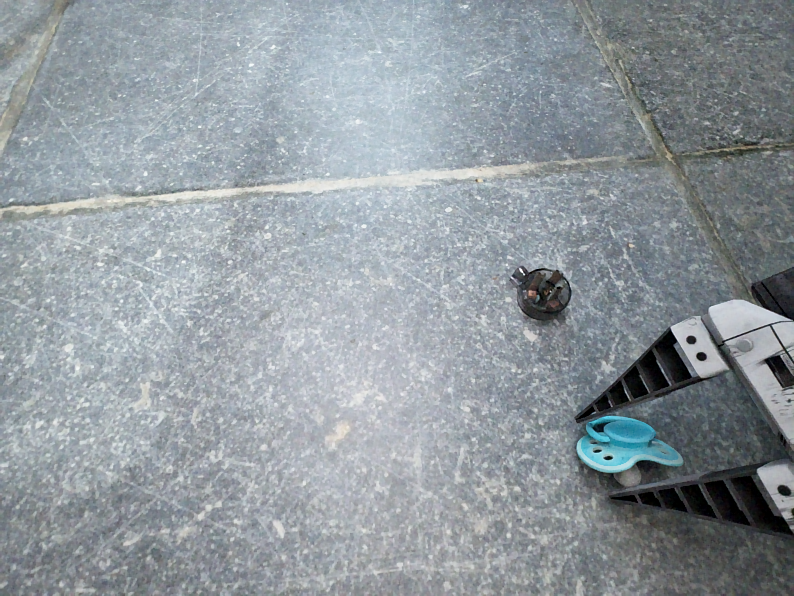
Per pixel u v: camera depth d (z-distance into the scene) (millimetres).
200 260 350
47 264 350
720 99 435
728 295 332
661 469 274
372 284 339
